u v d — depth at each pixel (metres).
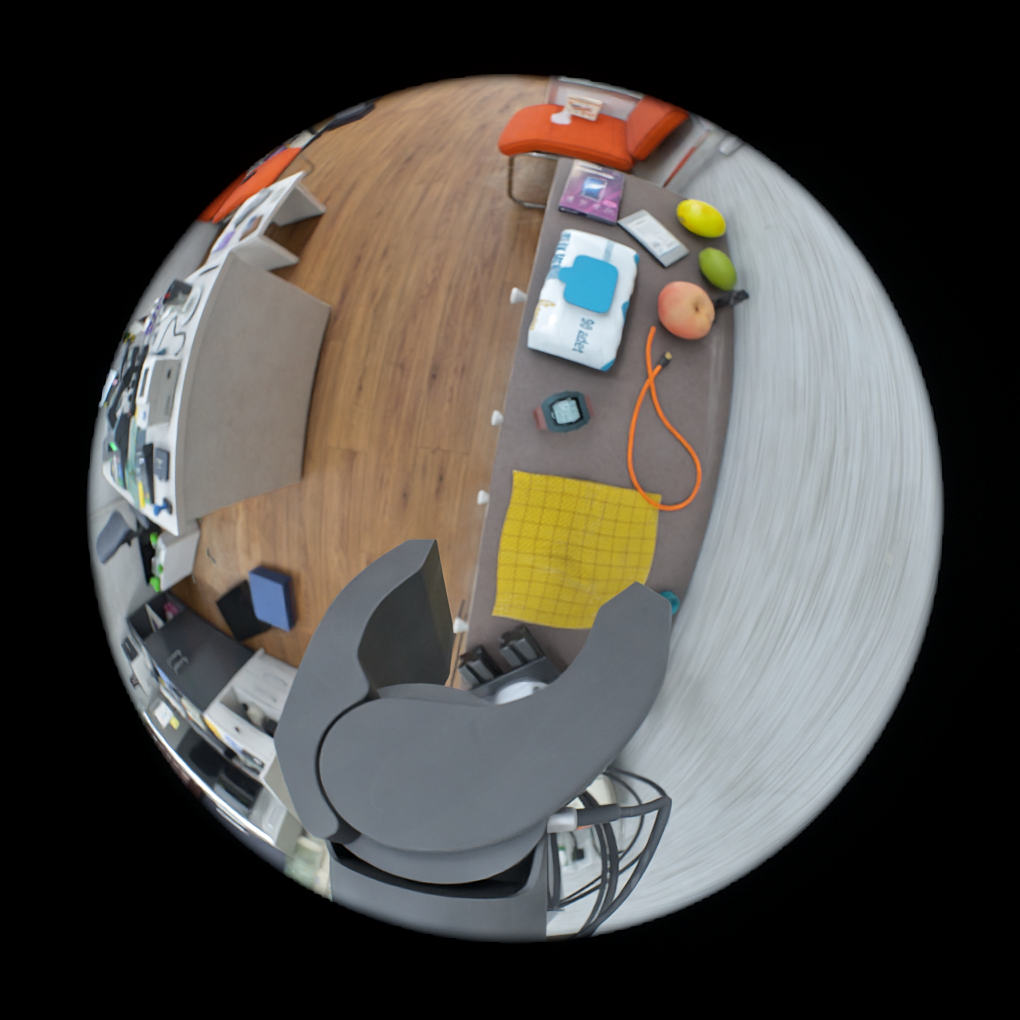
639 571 0.466
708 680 0.361
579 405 0.354
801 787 0.103
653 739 0.434
